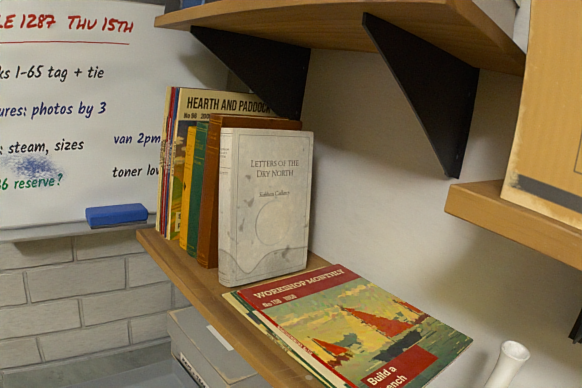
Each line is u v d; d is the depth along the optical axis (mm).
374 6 278
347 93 649
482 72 457
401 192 584
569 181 185
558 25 174
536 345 415
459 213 232
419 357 430
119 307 822
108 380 659
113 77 644
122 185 729
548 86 188
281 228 611
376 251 631
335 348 436
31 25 505
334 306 528
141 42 654
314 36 527
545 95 191
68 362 765
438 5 228
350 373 394
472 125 481
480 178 480
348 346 442
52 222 651
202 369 700
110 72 637
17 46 502
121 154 707
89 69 608
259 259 592
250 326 488
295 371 415
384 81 587
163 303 900
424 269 560
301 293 551
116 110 671
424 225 556
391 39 337
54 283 699
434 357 431
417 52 370
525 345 429
